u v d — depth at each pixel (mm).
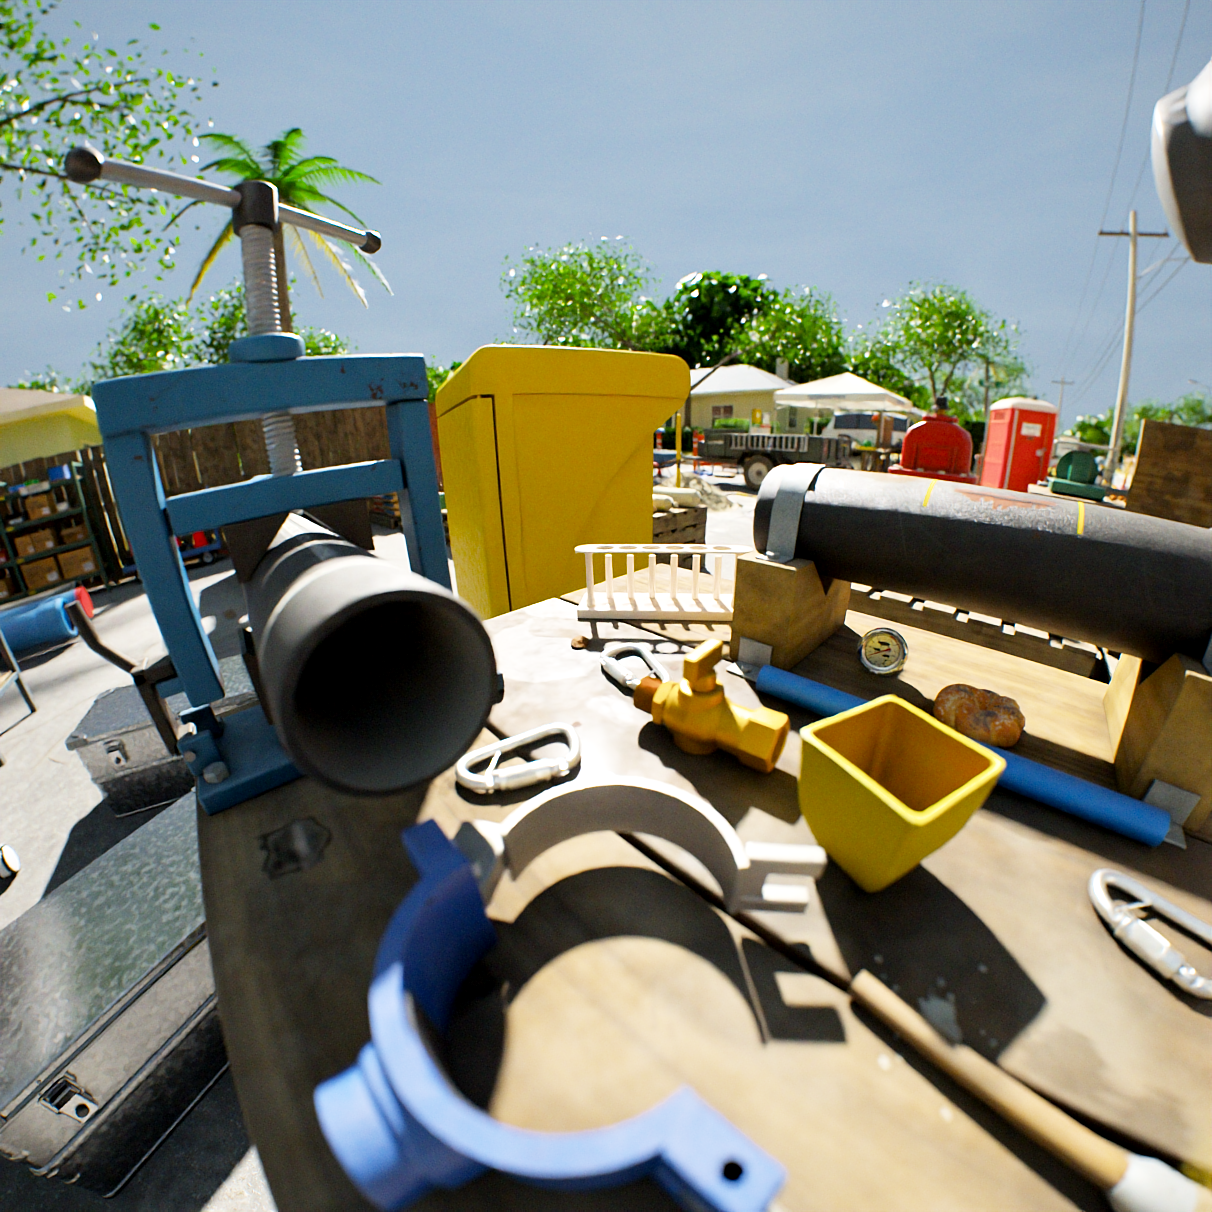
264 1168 108
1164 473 1343
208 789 298
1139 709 267
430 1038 145
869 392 9715
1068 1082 112
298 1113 132
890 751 278
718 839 229
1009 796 283
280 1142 119
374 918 234
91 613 3055
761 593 465
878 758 286
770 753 318
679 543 3298
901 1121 123
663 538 3156
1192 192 95
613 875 265
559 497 1306
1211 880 167
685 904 243
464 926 199
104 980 457
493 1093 152
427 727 280
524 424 1186
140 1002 476
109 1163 335
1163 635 233
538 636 601
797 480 453
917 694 426
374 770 241
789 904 213
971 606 361
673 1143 92
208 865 255
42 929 498
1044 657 1265
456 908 192
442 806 323
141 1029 465
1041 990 155
